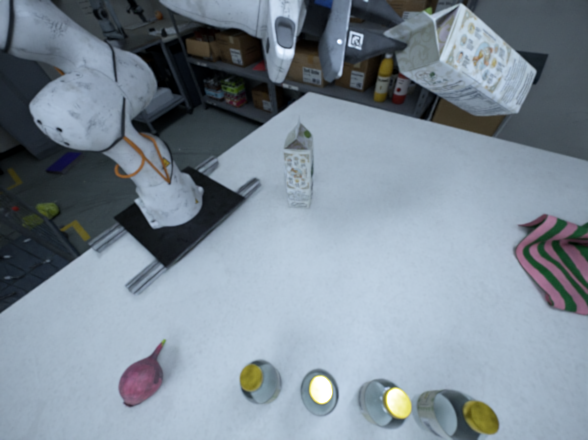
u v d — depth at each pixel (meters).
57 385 0.483
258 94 2.367
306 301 0.547
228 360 0.485
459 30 0.298
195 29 2.495
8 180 2.324
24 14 0.346
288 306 0.544
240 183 0.821
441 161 0.804
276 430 0.412
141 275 0.594
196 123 2.711
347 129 0.973
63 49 0.403
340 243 0.636
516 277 0.540
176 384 0.467
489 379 0.430
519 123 1.505
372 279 0.566
